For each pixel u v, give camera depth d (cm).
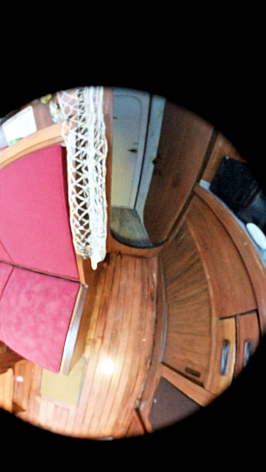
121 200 162.7
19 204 28.1
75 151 15.9
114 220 151.0
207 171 27.5
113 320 83.5
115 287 99.2
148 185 105.6
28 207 28.9
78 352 50.9
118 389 48.9
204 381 13.5
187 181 43.9
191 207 48.6
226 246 24.5
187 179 43.2
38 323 42.9
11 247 47.3
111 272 107.4
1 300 48.5
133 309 87.9
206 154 21.3
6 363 35.8
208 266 35.2
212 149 16.0
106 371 59.5
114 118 51.4
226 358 10.7
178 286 61.1
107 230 91.1
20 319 42.7
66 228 34.9
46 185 23.8
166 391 26.0
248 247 13.1
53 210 29.9
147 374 54.4
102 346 71.8
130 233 136.3
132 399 41.4
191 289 46.9
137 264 111.8
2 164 19.5
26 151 18.0
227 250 24.0
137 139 72.4
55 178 22.6
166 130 35.4
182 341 41.0
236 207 18.8
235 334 12.3
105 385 51.7
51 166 19.8
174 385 25.1
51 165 19.6
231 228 20.0
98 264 83.3
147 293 95.0
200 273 41.6
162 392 27.8
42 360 33.5
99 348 70.9
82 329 55.9
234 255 20.3
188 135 22.5
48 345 38.0
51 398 38.9
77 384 50.9
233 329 13.8
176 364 35.6
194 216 46.6
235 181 14.7
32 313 45.2
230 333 14.3
